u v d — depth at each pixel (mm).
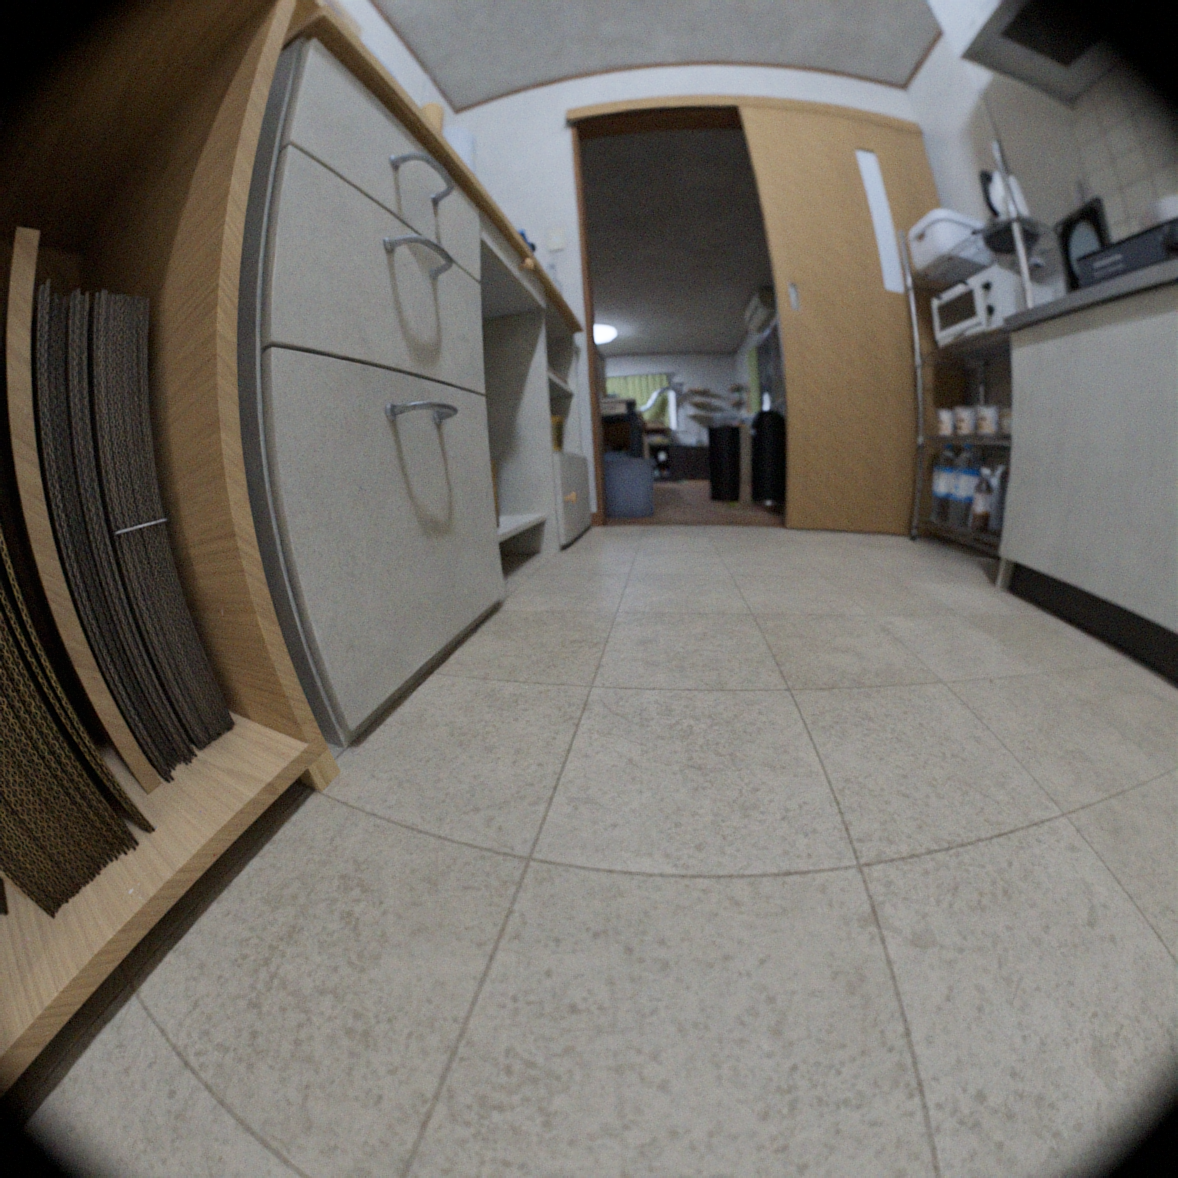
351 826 233
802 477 1253
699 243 2277
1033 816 143
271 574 261
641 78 666
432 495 450
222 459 174
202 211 101
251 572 209
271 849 195
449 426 472
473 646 544
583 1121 68
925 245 611
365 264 253
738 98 619
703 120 762
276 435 216
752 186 1433
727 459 2262
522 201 1043
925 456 1084
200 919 120
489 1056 96
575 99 763
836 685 376
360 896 177
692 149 1176
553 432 1244
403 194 261
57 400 83
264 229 147
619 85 700
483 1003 123
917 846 170
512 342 905
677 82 652
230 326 148
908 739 270
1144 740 125
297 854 197
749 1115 61
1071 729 194
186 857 127
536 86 730
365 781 283
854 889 159
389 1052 89
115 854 101
